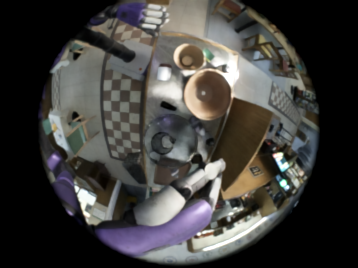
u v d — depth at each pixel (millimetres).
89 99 1336
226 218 1601
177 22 910
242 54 1196
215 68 497
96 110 1464
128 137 1788
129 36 947
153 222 63
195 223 71
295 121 2178
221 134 692
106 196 1673
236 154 487
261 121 333
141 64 1026
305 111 1779
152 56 453
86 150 1872
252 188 515
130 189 2731
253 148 365
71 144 782
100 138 1744
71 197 59
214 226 1401
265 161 861
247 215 1486
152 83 528
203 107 580
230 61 483
